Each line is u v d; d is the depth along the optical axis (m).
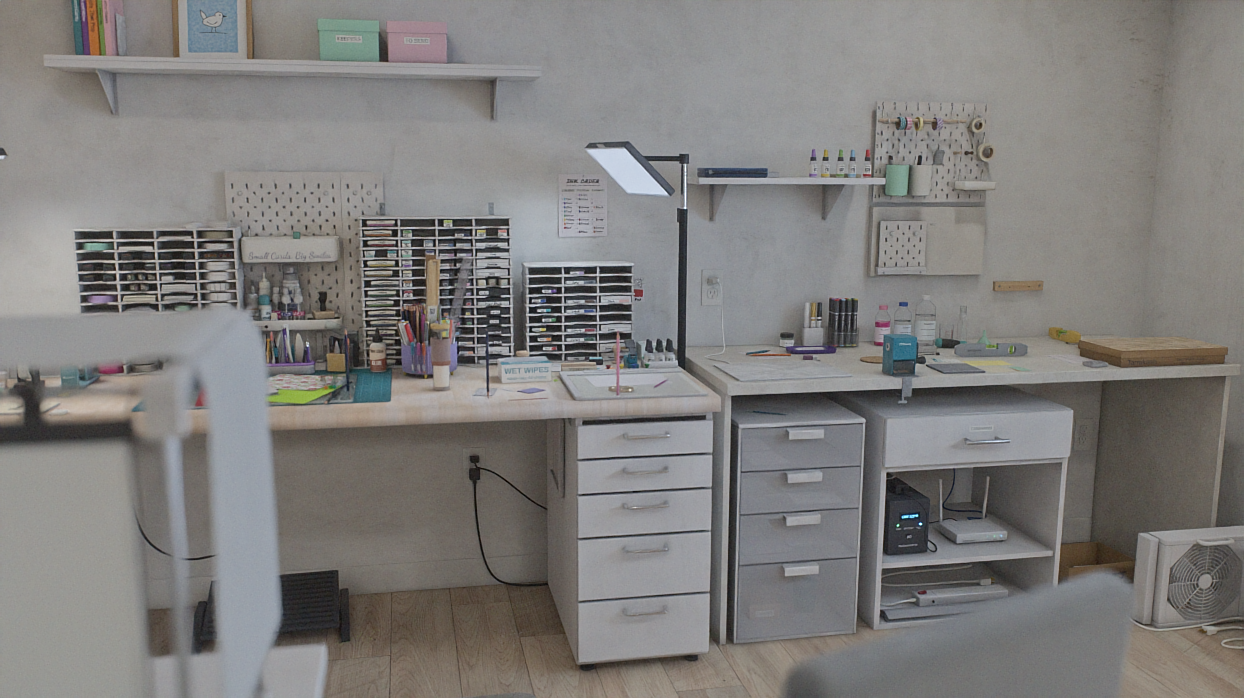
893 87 3.496
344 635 3.088
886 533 3.209
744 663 2.959
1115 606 0.976
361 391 2.825
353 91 3.166
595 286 3.274
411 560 3.443
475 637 3.114
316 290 3.218
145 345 0.860
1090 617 0.958
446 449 3.404
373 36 2.993
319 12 3.110
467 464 3.422
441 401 2.725
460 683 2.839
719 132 3.406
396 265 3.182
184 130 3.092
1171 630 3.183
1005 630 0.903
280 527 3.341
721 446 2.993
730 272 3.493
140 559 0.741
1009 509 3.497
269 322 3.112
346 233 3.207
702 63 3.358
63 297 3.103
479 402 2.716
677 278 3.460
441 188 3.264
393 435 3.363
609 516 2.808
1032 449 3.160
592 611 2.844
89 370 2.935
